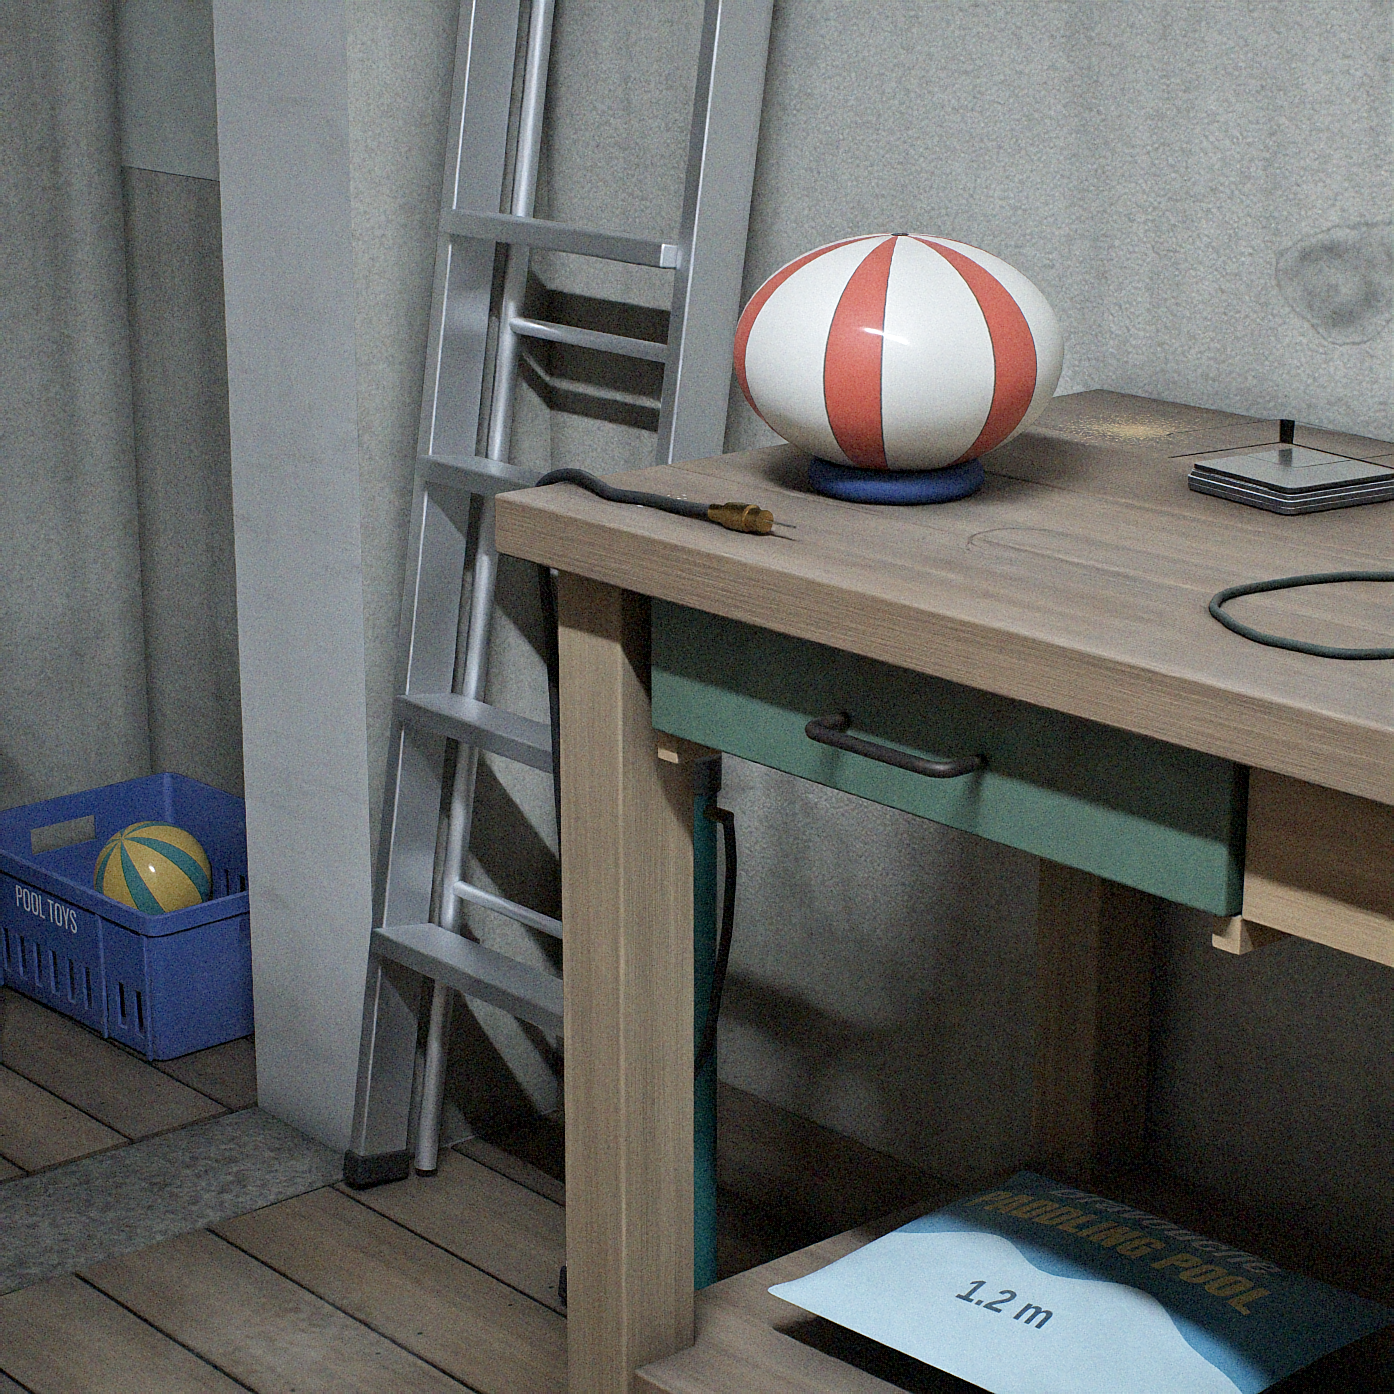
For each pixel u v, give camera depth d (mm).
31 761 3915
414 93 2922
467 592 3085
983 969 2779
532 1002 2857
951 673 1850
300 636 3097
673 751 2139
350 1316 2861
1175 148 2449
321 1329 2827
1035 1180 2461
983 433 2081
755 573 1967
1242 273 2421
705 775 2538
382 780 3063
